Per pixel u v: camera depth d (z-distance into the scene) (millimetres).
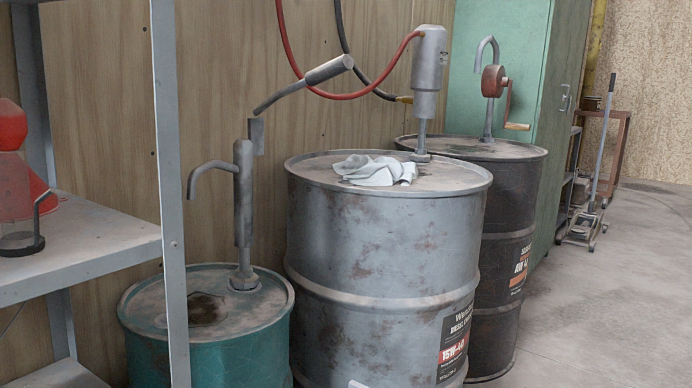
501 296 1759
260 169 1414
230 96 1269
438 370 1258
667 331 2258
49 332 983
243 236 1058
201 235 1275
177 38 1106
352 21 1653
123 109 1030
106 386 929
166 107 636
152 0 591
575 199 4050
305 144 1565
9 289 519
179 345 730
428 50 1398
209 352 873
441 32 1391
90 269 593
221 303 1028
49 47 886
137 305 1002
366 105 1824
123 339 1134
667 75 5533
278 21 1265
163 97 630
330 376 1256
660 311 2457
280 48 1390
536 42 2127
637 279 2851
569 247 3352
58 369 972
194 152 1207
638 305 2515
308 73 860
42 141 899
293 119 1494
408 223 1112
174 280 700
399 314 1171
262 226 1467
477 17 2255
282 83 1424
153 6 594
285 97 1446
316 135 1605
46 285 552
